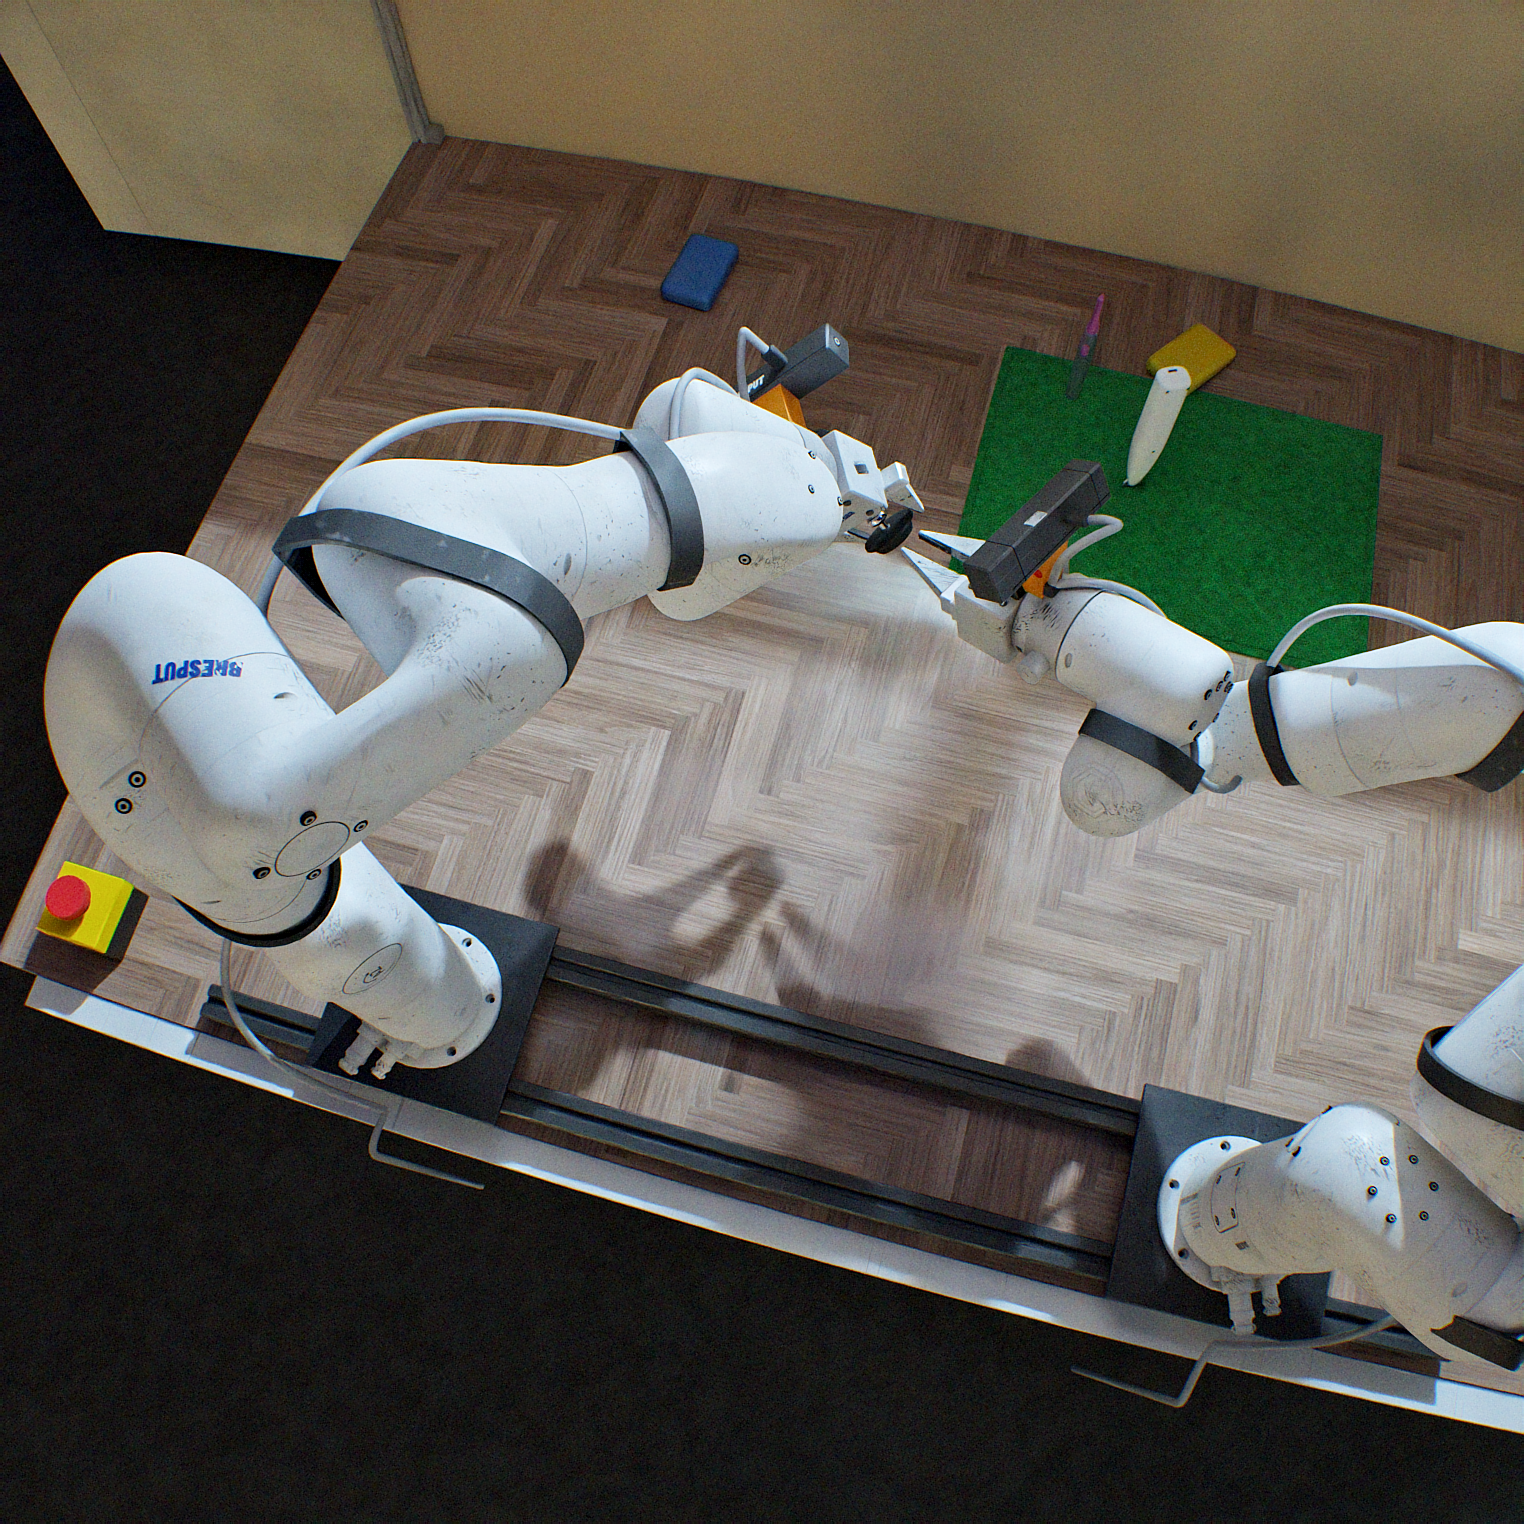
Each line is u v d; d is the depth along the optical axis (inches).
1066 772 34.75
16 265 103.96
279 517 51.43
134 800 22.97
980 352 53.96
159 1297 72.34
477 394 53.56
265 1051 38.23
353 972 31.17
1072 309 54.84
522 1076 42.80
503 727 22.49
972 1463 68.70
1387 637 48.58
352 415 53.31
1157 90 47.59
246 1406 70.04
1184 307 54.86
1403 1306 28.04
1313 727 29.77
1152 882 45.03
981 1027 43.21
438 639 20.84
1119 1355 70.71
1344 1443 68.48
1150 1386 70.02
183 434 96.06
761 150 56.01
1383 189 48.56
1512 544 50.15
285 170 89.88
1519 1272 26.83
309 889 27.77
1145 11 44.55
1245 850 45.41
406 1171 75.17
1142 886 44.98
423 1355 71.19
